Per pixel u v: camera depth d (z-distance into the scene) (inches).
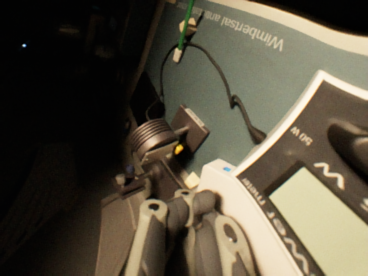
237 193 4.58
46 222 10.55
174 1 11.61
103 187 13.59
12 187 11.52
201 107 8.53
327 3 23.15
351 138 2.26
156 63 12.73
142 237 2.52
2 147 13.41
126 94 17.23
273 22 5.87
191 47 9.72
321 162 2.67
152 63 13.23
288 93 5.01
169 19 11.90
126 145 16.52
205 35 8.91
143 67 14.49
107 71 20.59
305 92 3.70
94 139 20.50
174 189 8.47
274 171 3.13
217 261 3.38
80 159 15.96
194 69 9.32
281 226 2.80
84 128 21.64
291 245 2.71
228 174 5.36
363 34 17.29
